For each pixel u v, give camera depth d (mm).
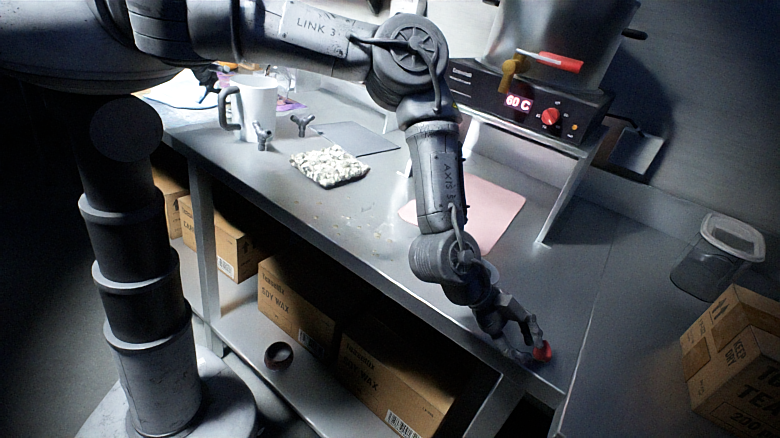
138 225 576
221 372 1030
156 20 335
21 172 2025
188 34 347
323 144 927
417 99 384
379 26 388
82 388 1164
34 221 1733
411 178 862
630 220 912
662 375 496
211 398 966
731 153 783
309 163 783
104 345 1296
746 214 802
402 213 713
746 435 430
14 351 1218
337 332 1083
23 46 357
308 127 1001
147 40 347
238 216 1358
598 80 682
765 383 399
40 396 1121
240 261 1317
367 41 367
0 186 1893
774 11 682
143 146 512
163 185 1428
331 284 1157
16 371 1167
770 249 785
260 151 822
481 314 415
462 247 370
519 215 813
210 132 854
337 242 599
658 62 802
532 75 659
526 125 673
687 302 656
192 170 908
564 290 613
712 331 491
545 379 451
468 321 508
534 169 1019
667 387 479
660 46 791
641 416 434
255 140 851
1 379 1139
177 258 692
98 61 389
